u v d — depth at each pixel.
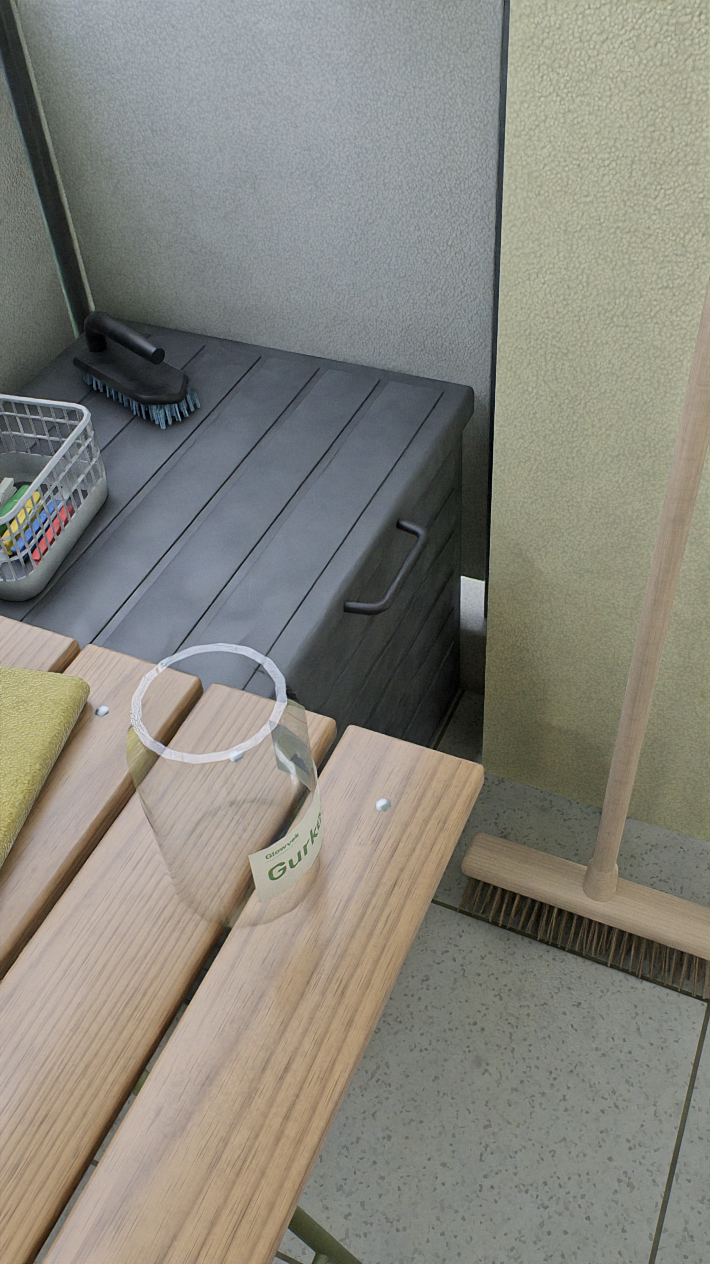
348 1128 1.098
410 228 1.102
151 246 1.256
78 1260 0.377
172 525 0.999
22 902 0.478
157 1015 0.438
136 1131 0.406
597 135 0.801
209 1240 0.379
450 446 1.106
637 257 0.851
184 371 1.187
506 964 1.211
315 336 1.246
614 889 1.158
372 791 0.508
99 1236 0.382
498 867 1.197
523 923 1.245
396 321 1.186
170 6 1.049
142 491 1.040
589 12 0.749
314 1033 0.428
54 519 1.005
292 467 1.050
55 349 1.346
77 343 1.242
